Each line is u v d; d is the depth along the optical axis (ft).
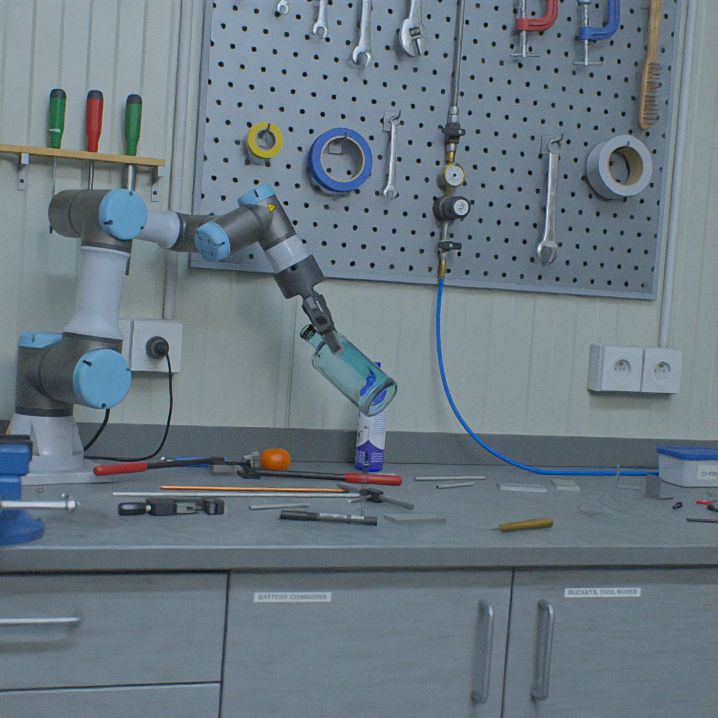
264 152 7.104
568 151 7.887
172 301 7.173
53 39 6.905
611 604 5.806
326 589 5.352
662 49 8.111
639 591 5.846
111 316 6.073
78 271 7.055
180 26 7.083
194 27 7.145
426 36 7.523
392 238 7.564
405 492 6.679
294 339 7.490
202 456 7.309
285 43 7.254
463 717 5.612
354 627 5.408
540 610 5.690
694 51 8.187
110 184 7.070
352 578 5.385
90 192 6.135
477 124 7.676
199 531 5.335
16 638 4.953
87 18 6.953
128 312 7.163
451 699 5.585
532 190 7.831
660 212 8.131
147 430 7.193
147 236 6.591
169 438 7.238
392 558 5.330
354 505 6.195
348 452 7.594
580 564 5.624
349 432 7.586
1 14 6.808
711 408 8.462
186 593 5.158
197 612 5.179
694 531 6.138
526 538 5.676
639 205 8.081
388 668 5.475
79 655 5.039
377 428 7.282
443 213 7.530
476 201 7.717
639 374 8.055
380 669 5.463
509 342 7.942
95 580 5.034
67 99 6.956
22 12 6.842
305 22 7.281
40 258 6.983
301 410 7.542
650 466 8.277
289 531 5.465
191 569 5.065
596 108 7.924
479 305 7.855
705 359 8.414
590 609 5.773
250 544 5.153
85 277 6.046
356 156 7.448
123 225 6.008
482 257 7.762
